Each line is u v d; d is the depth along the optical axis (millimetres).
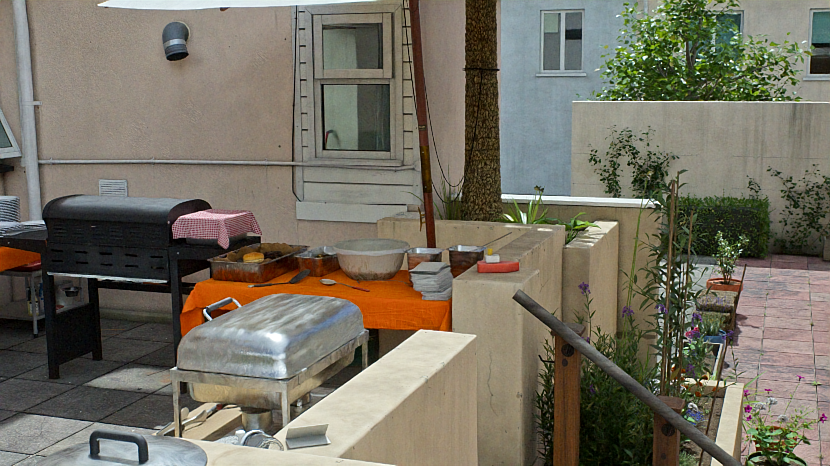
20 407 5423
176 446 1484
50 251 5762
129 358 6315
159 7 4203
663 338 4361
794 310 11136
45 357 6354
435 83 6639
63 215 5690
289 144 6718
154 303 7271
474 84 6300
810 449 7154
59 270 5758
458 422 3004
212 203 6983
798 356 9402
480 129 6316
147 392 5652
